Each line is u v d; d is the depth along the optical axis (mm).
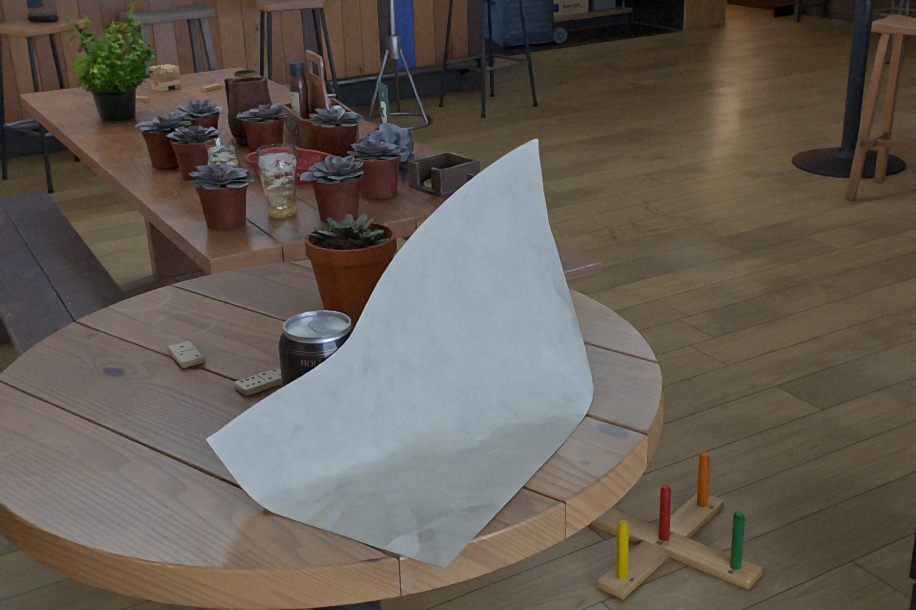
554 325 1048
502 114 6717
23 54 5979
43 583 2569
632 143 5999
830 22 9381
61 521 886
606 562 2571
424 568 837
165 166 2963
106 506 903
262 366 1135
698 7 9244
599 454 954
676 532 2638
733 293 4027
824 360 3503
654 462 2969
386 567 827
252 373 1121
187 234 2470
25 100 3840
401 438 965
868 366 3455
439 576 844
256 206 2645
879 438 3052
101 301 2931
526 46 6743
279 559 829
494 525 861
